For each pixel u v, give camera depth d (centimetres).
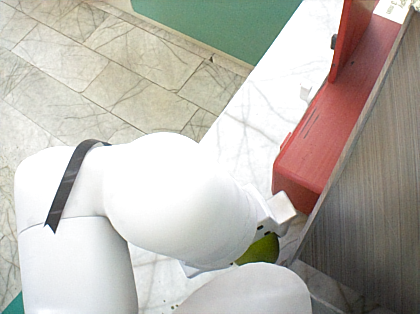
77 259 29.0
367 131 43.7
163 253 29.9
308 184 50.7
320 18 76.3
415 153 41.4
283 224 45.6
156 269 56.5
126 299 29.2
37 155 33.9
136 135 164.1
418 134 41.5
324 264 43.8
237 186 35.2
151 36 190.2
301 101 67.7
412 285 39.8
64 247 29.4
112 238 31.0
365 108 40.6
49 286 28.2
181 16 170.6
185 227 27.8
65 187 31.1
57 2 211.0
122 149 31.8
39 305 28.0
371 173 43.0
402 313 39.8
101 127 168.2
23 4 213.9
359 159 43.7
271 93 69.3
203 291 28.6
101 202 30.9
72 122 171.3
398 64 43.0
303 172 51.3
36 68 189.5
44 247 29.6
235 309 27.6
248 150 64.4
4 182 160.3
